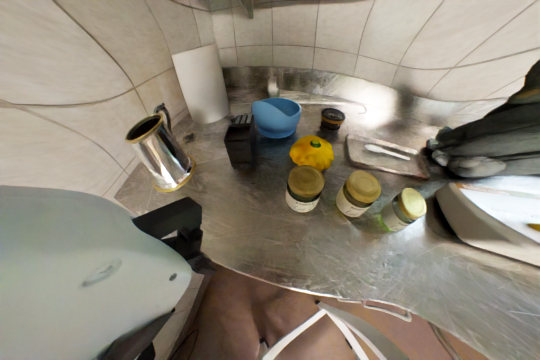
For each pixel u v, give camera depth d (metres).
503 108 0.253
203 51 0.276
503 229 0.157
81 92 0.195
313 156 0.267
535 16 0.286
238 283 0.850
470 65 0.322
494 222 0.162
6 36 0.169
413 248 0.183
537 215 0.168
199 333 0.627
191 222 0.090
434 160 0.301
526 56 0.313
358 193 0.187
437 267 0.163
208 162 0.318
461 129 0.269
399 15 0.288
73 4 0.192
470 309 0.142
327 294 0.162
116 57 0.218
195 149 0.348
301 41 0.413
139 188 0.277
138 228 0.057
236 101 0.504
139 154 0.205
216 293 0.798
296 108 0.372
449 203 0.200
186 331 0.608
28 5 0.176
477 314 0.141
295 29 0.384
